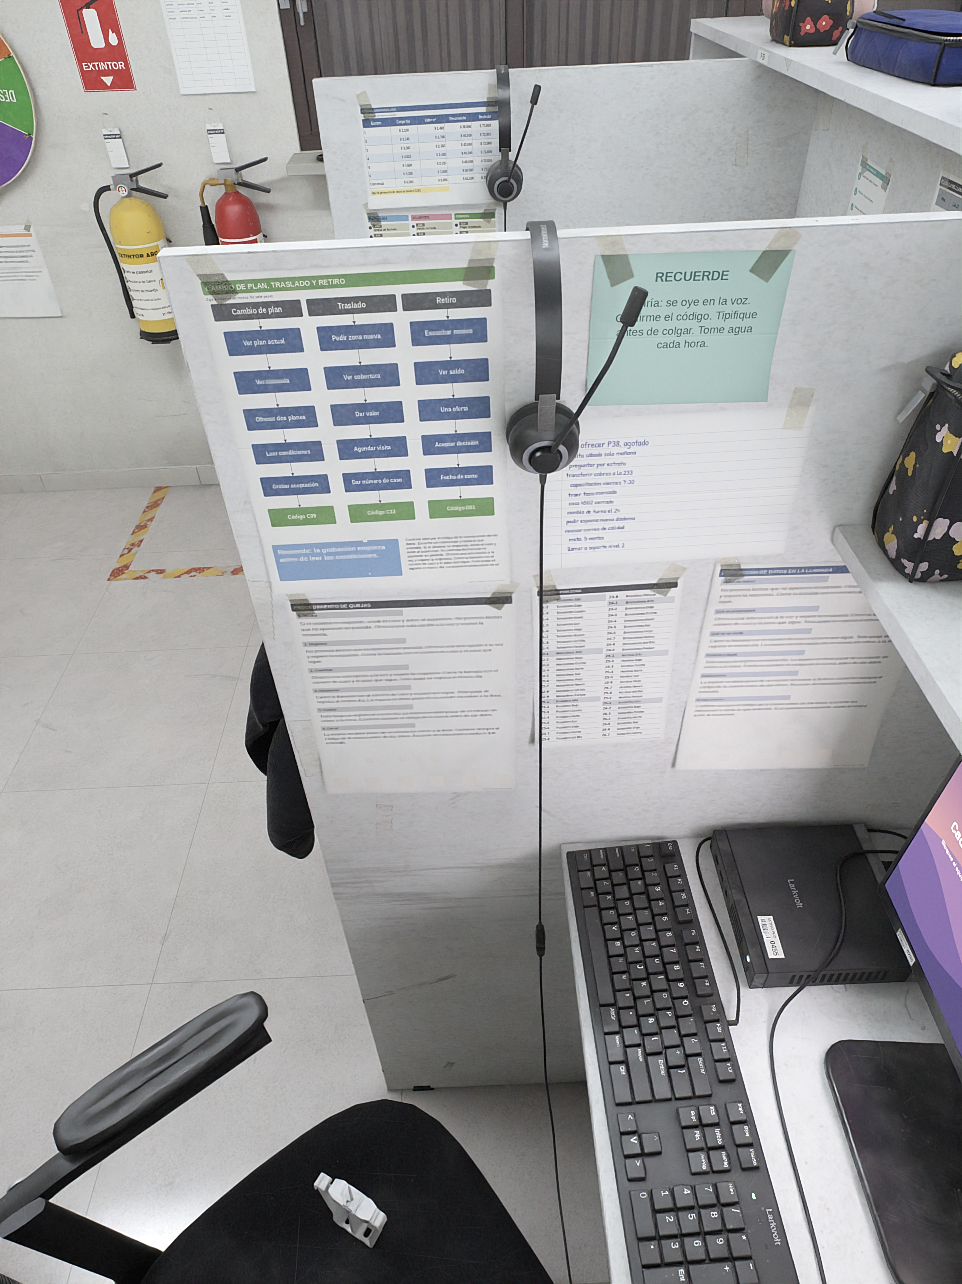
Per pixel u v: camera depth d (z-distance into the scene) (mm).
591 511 711
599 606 780
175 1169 1429
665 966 880
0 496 3191
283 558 733
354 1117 1060
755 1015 858
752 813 998
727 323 609
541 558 720
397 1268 931
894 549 669
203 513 3044
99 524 3013
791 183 1308
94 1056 1579
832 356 628
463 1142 1445
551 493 699
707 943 920
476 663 824
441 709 865
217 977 1689
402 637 799
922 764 946
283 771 1195
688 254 576
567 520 717
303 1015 1624
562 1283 1291
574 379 634
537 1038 1387
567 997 1294
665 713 877
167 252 572
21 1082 1548
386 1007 1299
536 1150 1431
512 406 647
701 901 959
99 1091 868
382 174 1283
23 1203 821
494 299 593
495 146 1263
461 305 595
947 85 865
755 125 1255
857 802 989
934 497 613
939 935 740
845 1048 818
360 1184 996
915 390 648
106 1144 850
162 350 2866
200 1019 918
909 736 914
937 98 811
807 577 765
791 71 1054
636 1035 829
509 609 780
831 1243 710
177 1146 1456
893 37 912
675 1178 739
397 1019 1327
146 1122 868
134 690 2342
